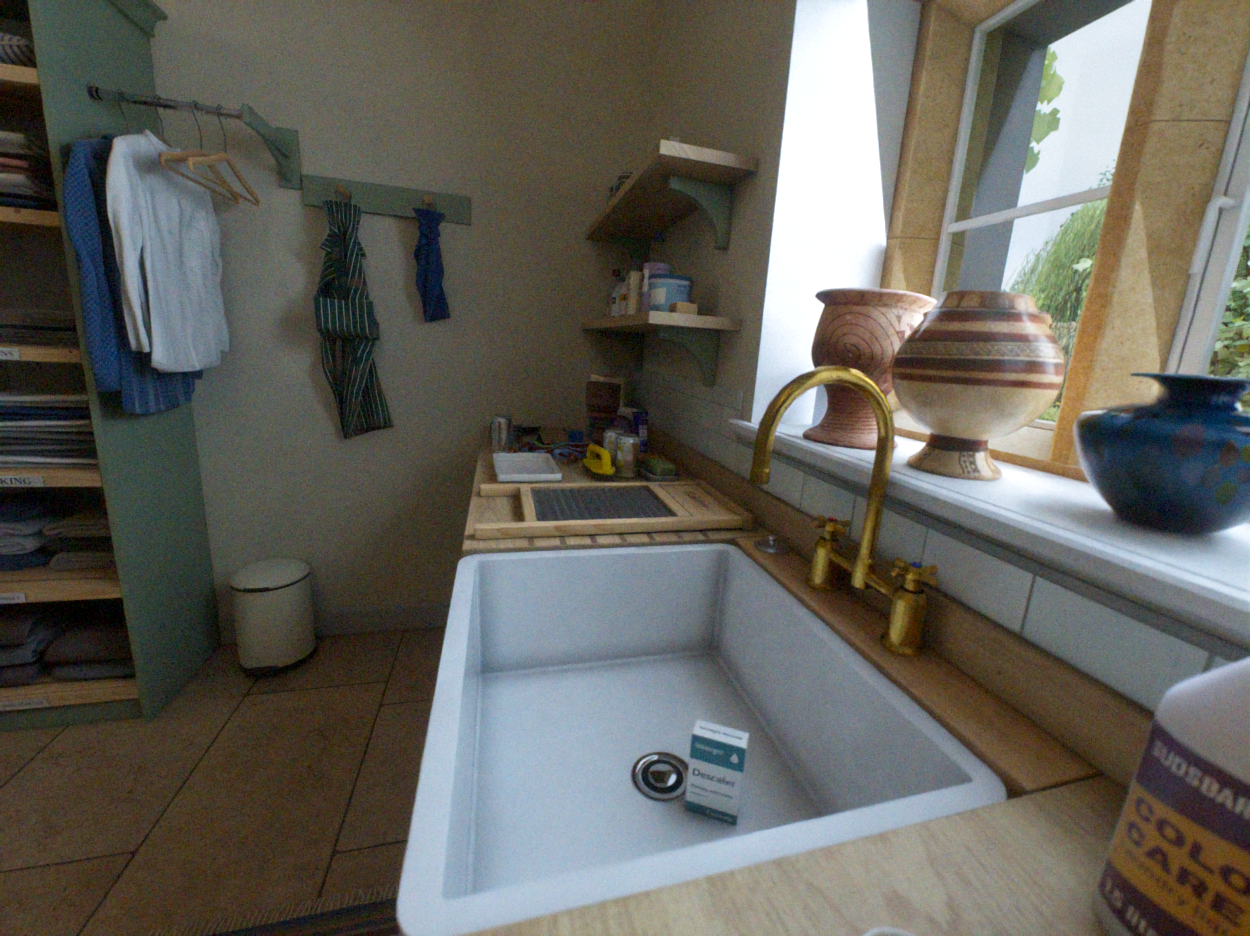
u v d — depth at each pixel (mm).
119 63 1466
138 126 1551
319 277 1872
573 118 1984
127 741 1542
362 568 2146
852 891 360
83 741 1528
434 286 1884
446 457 2140
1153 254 735
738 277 1281
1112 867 340
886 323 890
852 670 649
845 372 656
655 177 1275
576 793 698
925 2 1088
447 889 387
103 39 1403
